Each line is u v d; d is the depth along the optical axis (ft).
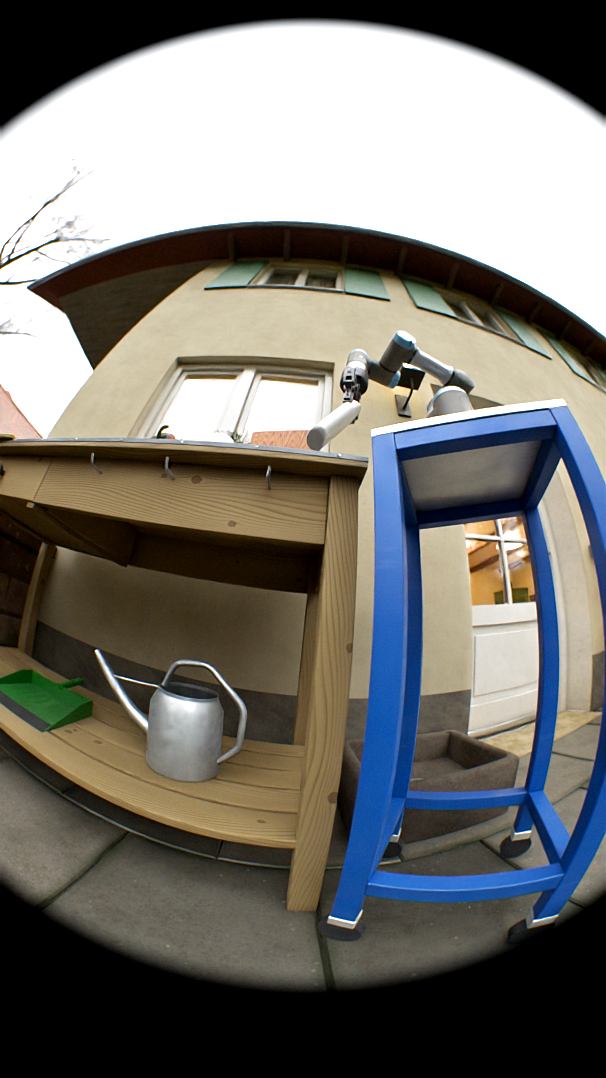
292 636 2.994
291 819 0.834
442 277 9.587
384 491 1.201
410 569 1.875
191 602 3.073
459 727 2.467
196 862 0.620
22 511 1.666
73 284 8.985
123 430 4.243
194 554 2.919
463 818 1.004
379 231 7.610
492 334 7.580
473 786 1.165
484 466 1.462
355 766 1.658
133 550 2.866
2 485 1.391
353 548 1.367
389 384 2.473
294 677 2.772
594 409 6.547
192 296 7.185
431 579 3.403
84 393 4.749
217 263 9.445
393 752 0.688
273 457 1.472
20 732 0.654
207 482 1.522
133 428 4.338
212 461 1.541
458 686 2.738
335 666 1.102
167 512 1.419
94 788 0.615
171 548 2.925
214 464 1.567
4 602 2.025
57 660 2.406
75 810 0.614
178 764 1.071
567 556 4.112
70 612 2.764
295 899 0.380
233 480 1.539
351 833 0.537
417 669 1.528
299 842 0.637
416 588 1.793
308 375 5.578
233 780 1.193
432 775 1.750
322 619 1.199
